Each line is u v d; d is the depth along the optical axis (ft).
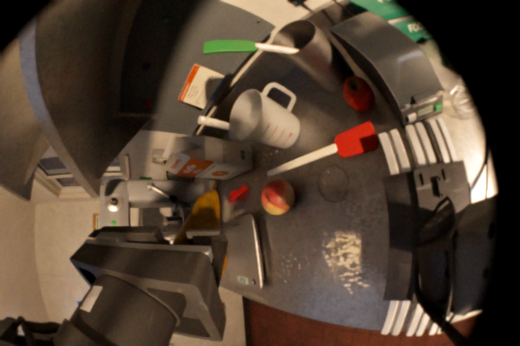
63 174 2.553
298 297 1.147
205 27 0.628
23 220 2.276
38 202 3.089
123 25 0.388
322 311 0.932
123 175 3.442
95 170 1.202
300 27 0.426
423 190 0.296
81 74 0.390
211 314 0.232
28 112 0.468
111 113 1.359
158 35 0.621
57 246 3.449
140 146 2.221
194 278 0.196
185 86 1.268
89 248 0.275
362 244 0.734
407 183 0.391
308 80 0.911
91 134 0.916
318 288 0.994
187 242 0.561
